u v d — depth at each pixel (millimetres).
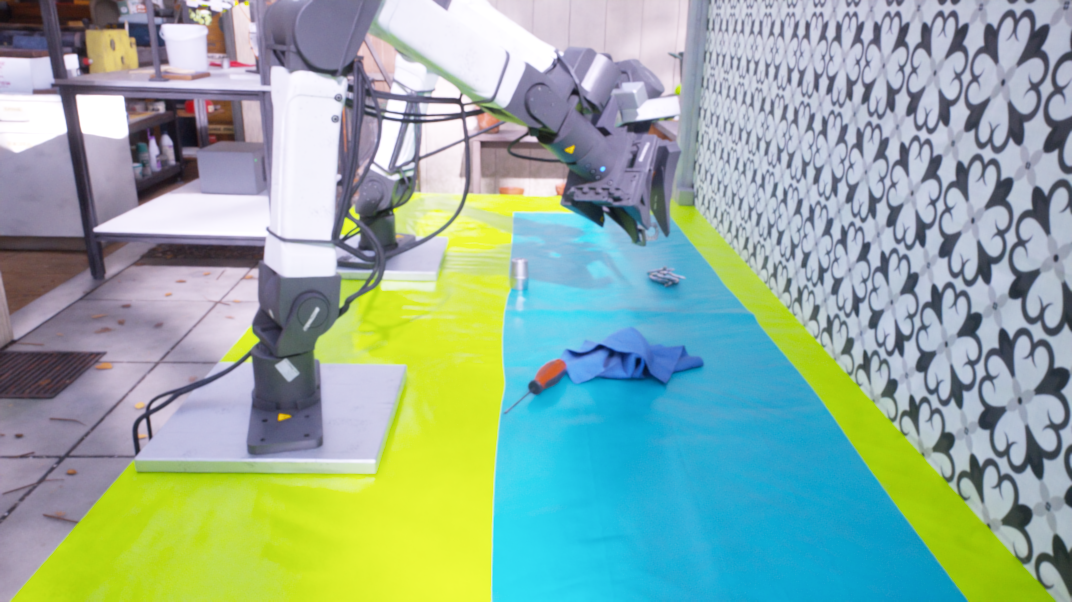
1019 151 684
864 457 827
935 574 654
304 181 785
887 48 930
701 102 1859
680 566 654
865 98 985
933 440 813
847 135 1035
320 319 818
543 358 1040
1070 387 617
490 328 1139
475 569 646
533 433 854
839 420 902
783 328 1167
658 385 968
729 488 764
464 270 1393
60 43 3283
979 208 740
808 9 1185
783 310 1239
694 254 1518
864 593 630
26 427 2355
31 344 2920
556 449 822
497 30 1190
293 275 796
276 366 820
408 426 865
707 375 1004
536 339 1101
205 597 609
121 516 703
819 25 1140
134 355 2850
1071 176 620
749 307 1248
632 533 693
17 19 7210
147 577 629
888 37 928
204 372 2732
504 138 4729
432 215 1763
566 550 668
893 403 898
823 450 837
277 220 796
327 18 732
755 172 1429
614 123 1037
